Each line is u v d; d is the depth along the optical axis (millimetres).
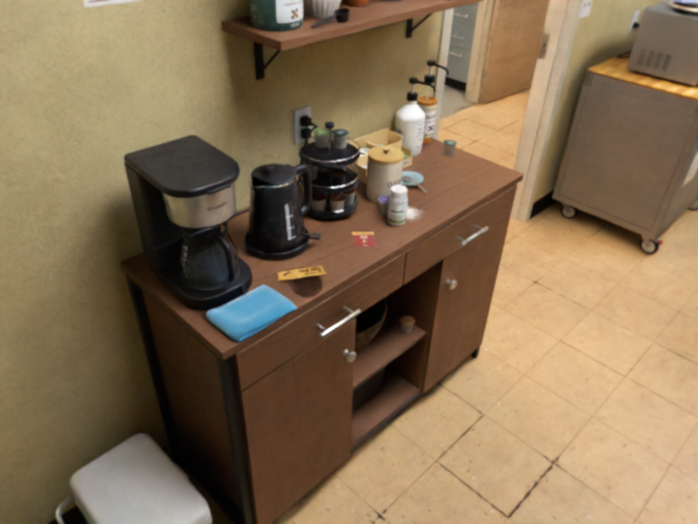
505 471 2084
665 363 2538
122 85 1346
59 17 1189
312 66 1736
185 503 1593
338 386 1723
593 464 2116
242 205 1781
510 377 2451
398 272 1680
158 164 1292
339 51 1787
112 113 1358
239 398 1419
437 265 1884
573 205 3365
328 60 1771
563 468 2099
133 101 1382
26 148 1255
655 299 2895
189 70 1451
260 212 1508
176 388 1762
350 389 1786
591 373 2480
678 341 2652
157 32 1350
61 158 1319
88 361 1623
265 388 1456
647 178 2999
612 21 3114
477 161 2080
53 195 1343
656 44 2828
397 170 1758
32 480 1667
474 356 2531
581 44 2969
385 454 2131
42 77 1216
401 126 2038
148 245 1439
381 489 2016
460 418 2271
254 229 1548
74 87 1271
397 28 1929
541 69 2984
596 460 2130
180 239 1456
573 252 3213
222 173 1264
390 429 2222
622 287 2968
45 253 1392
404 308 2094
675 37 2756
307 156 1664
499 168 2039
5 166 1241
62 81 1248
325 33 1402
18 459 1600
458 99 5079
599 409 2323
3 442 1541
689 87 2803
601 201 3232
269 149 1759
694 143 2774
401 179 1808
